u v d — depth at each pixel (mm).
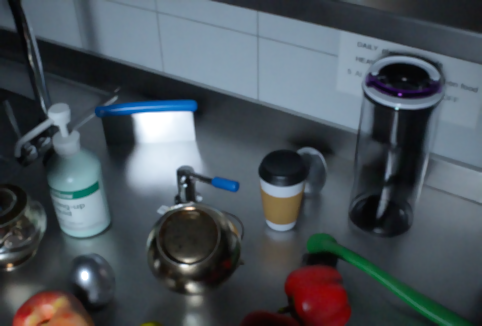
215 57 1001
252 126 1026
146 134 997
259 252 809
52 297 658
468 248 803
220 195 901
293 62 923
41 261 806
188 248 703
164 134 999
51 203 897
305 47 895
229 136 1016
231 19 938
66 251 820
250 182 922
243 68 983
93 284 705
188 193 868
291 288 677
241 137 1013
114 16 1071
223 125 1042
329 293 658
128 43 1093
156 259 715
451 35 373
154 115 973
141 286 769
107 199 834
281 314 647
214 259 704
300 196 797
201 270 700
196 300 749
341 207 873
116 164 966
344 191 900
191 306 742
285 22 888
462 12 385
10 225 745
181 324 721
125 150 994
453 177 869
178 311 737
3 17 1249
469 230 829
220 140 1008
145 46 1074
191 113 976
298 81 939
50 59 1220
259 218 860
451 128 842
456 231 828
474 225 836
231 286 765
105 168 959
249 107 1005
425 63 726
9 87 1161
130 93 1132
